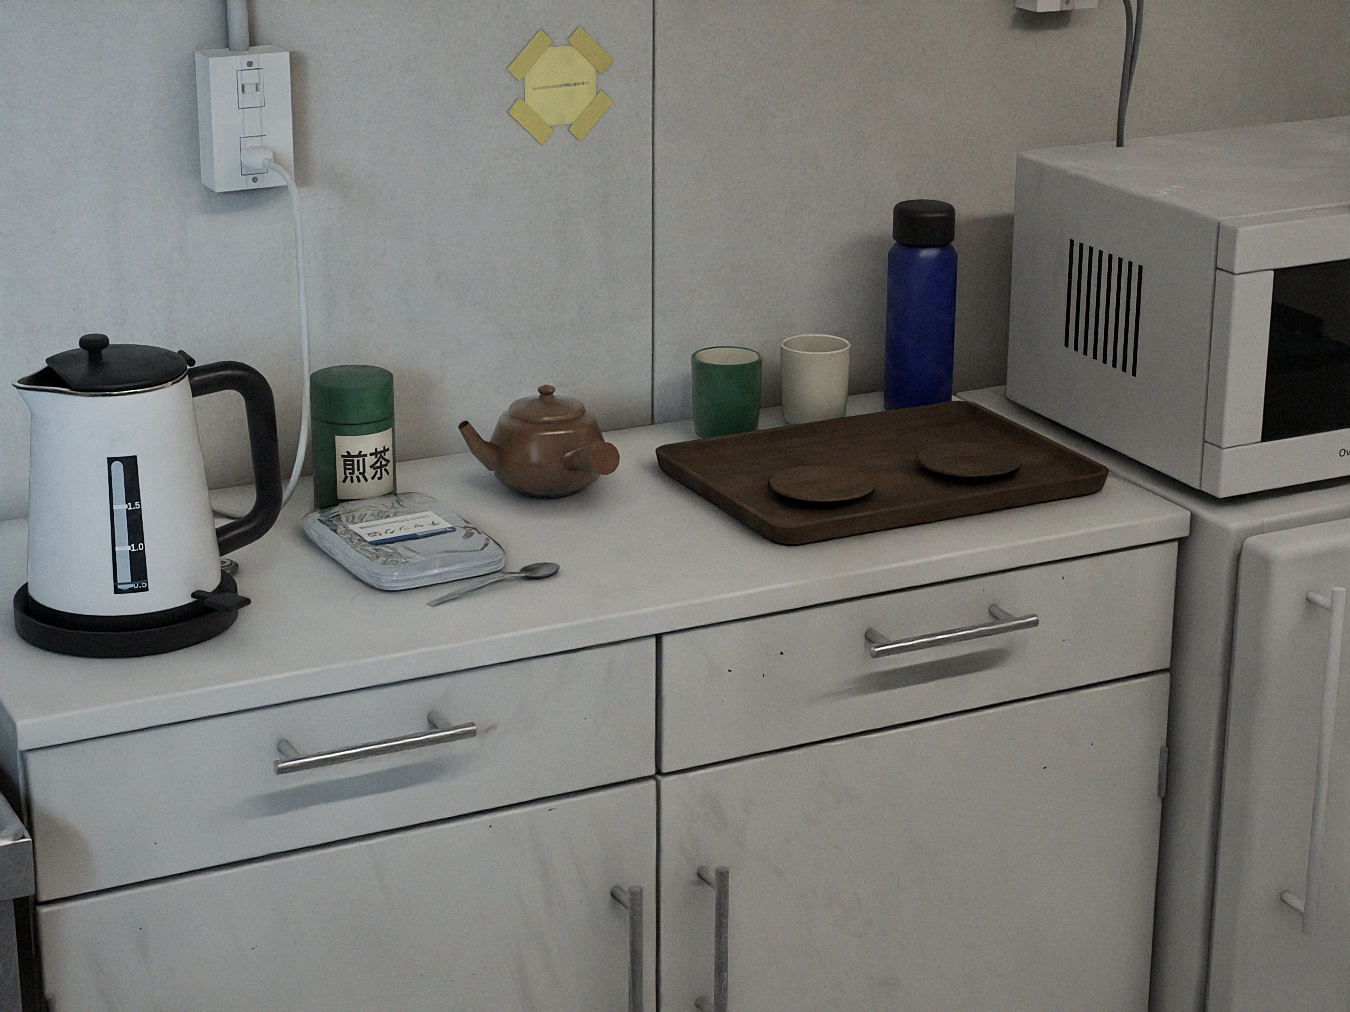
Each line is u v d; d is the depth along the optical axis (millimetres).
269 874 2237
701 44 2705
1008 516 2542
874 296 2883
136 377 2183
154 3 2448
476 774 2298
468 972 2353
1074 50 2906
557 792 2340
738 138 2755
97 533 2195
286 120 2493
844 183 2826
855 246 2854
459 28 2586
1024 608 2510
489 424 2723
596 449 2483
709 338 2807
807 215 2817
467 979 2354
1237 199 2562
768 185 2786
